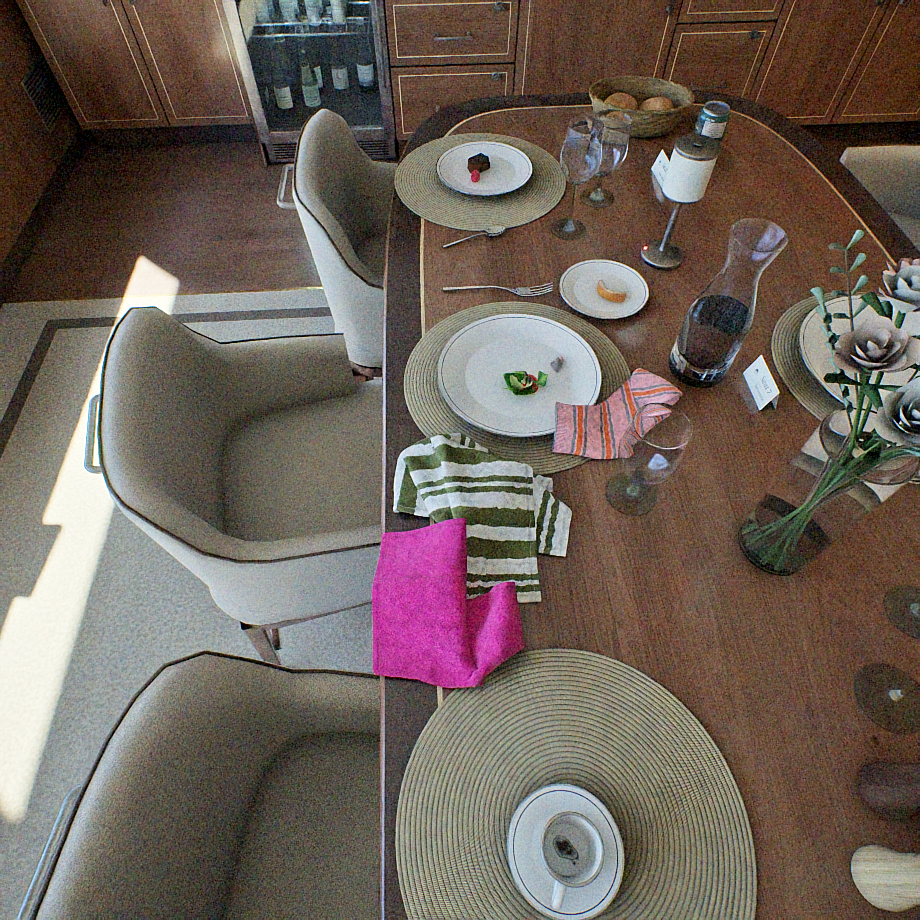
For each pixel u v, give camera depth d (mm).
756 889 611
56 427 1886
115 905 597
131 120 2657
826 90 2573
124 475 821
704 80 2507
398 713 709
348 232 1532
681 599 787
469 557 786
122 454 843
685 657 745
